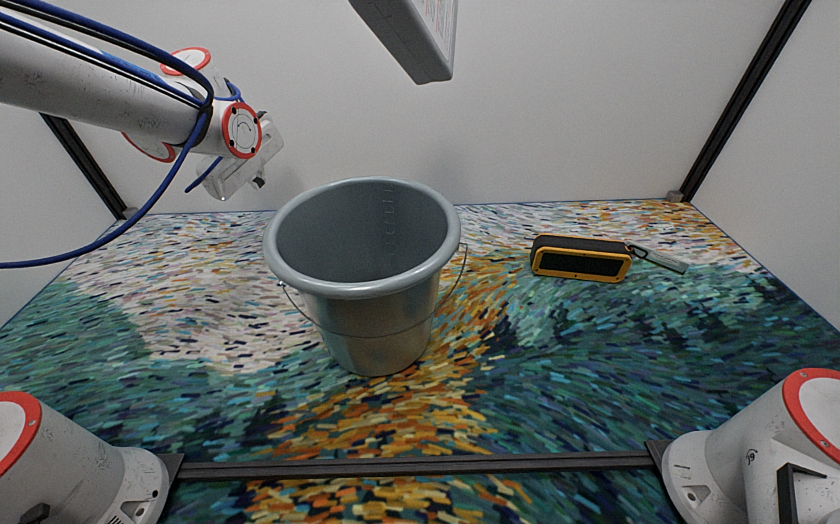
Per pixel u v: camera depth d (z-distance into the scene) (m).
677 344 0.649
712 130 0.890
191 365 0.642
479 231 0.928
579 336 0.668
